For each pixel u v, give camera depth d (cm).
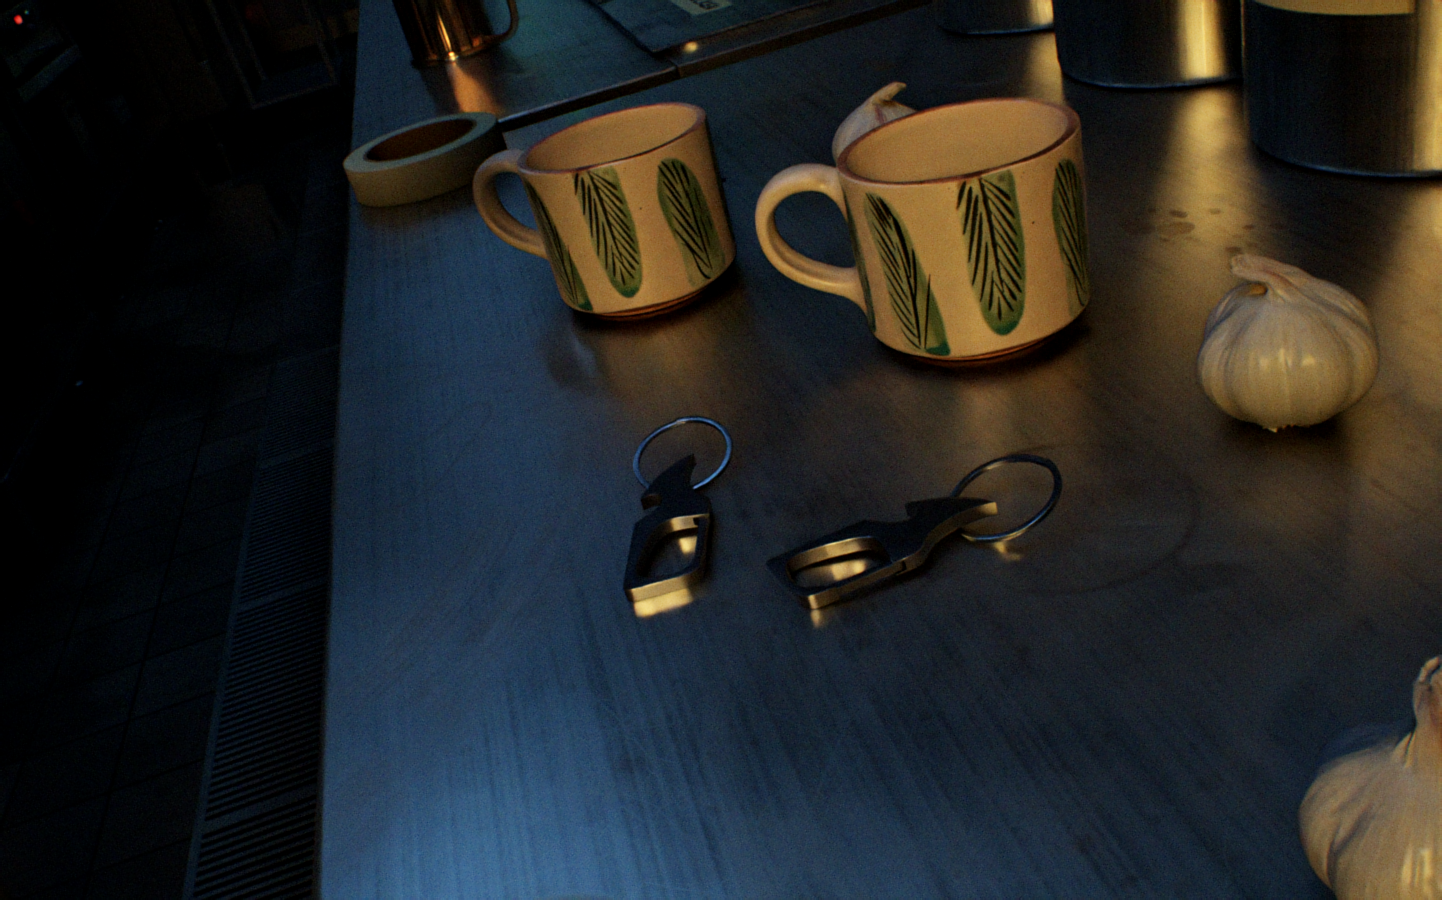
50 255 275.7
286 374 275.7
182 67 484.5
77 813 161.9
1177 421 38.2
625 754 31.3
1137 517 34.7
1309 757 26.4
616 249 52.1
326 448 238.7
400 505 44.9
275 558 206.9
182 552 216.4
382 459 48.4
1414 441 34.7
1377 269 43.4
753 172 67.7
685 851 28.1
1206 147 56.3
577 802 30.2
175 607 201.0
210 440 254.7
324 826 31.5
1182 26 61.6
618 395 48.4
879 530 35.8
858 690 31.3
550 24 119.5
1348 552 31.5
